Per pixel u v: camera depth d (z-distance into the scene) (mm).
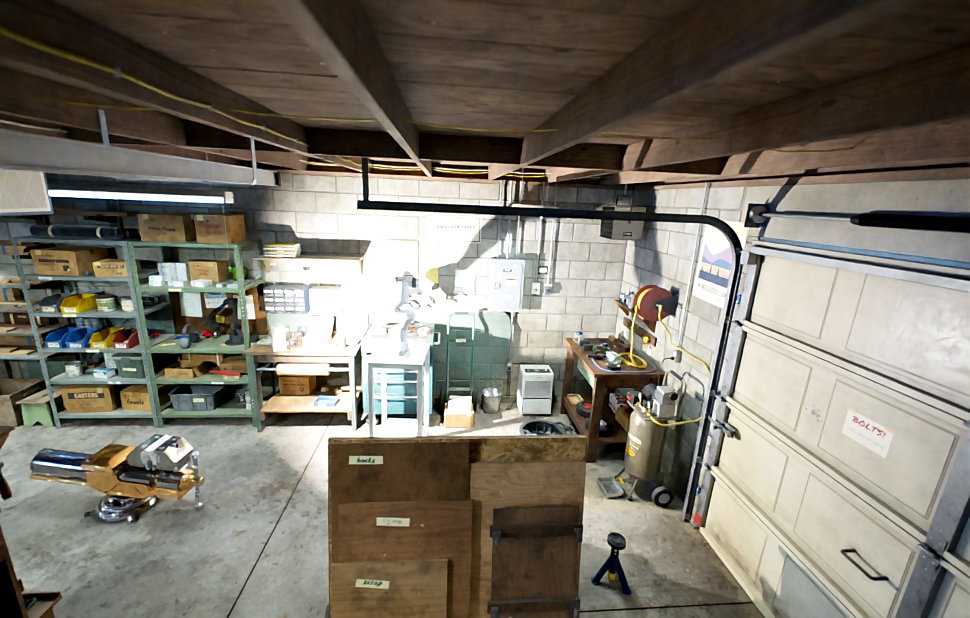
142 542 2646
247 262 4041
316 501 3064
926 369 1597
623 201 4212
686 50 692
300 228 4003
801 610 2124
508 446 1849
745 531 2526
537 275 4306
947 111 818
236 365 3972
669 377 3457
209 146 2123
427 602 1845
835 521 1951
